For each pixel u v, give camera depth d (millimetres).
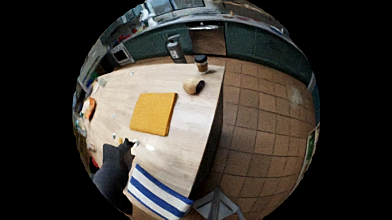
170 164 434
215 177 1144
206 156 542
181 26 1391
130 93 670
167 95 566
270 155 1090
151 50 2081
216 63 1865
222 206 765
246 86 1558
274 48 1151
